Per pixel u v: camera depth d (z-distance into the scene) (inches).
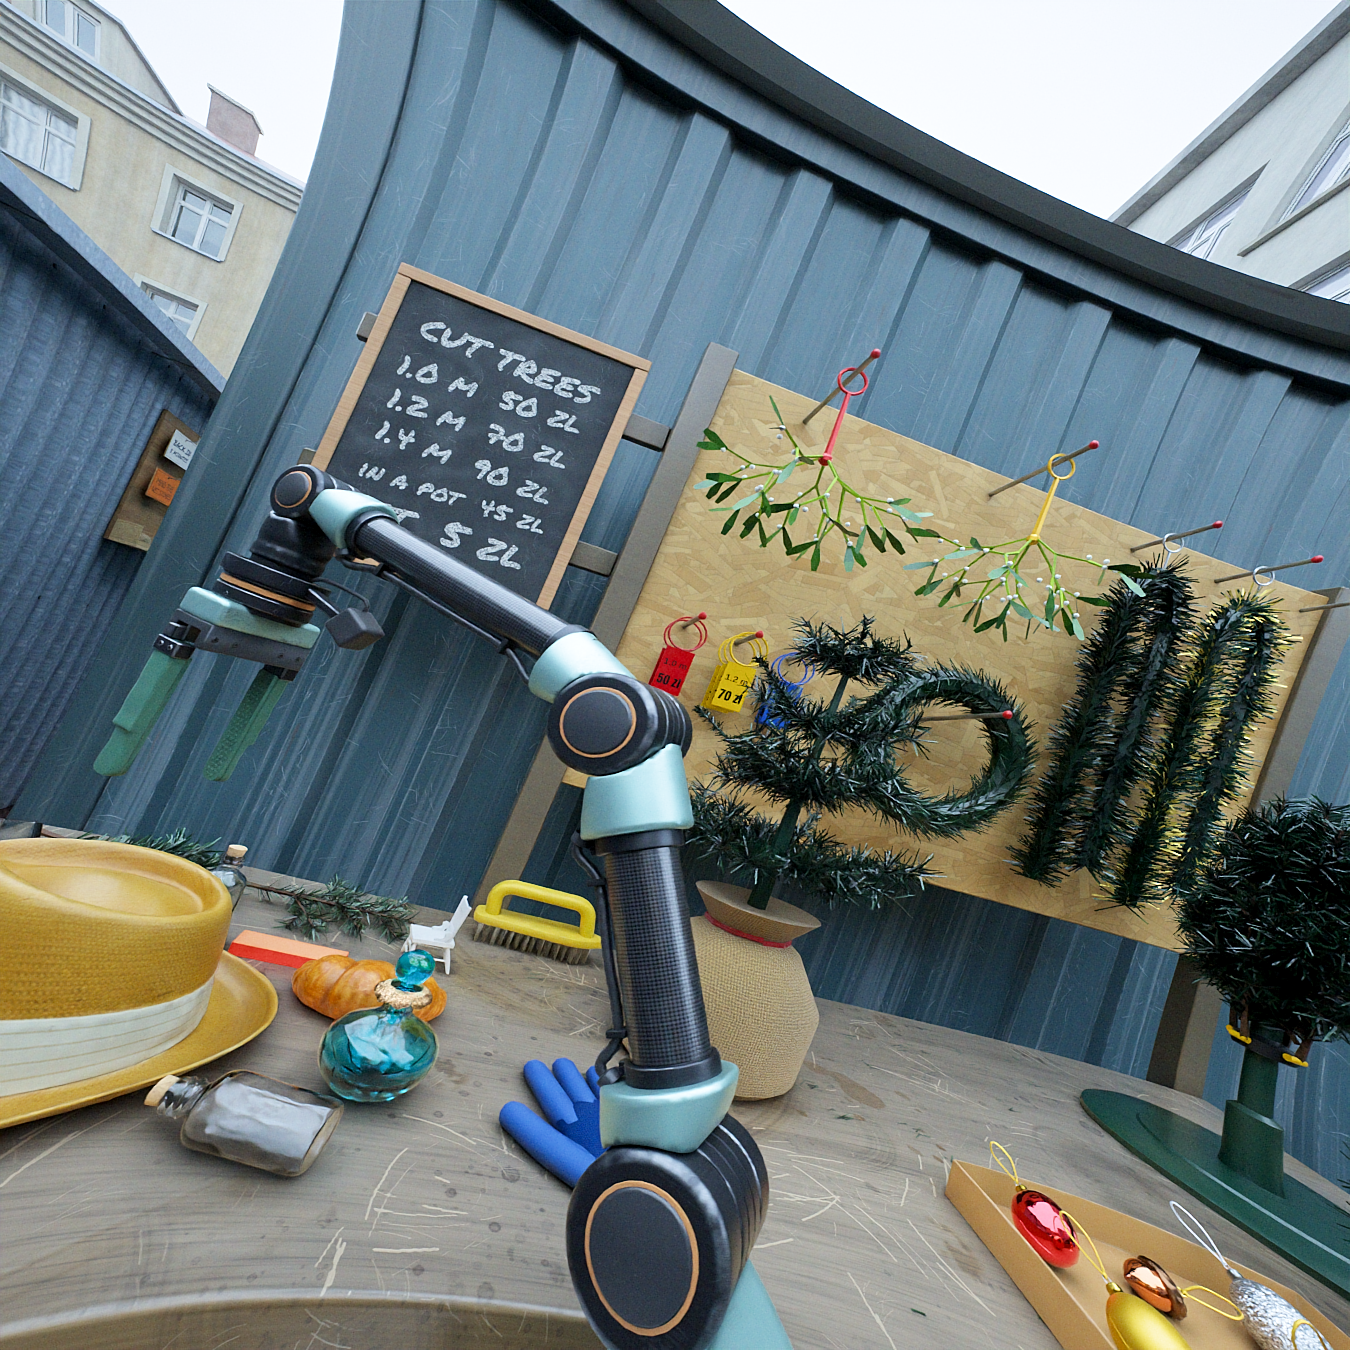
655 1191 13.31
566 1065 25.61
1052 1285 22.63
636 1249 13.13
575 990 34.15
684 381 51.80
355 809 47.57
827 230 53.87
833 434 38.44
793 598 44.38
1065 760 44.74
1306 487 61.40
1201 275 56.84
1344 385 61.09
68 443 104.80
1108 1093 41.62
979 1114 33.93
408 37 47.33
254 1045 22.73
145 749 44.64
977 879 46.81
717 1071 14.68
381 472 39.98
